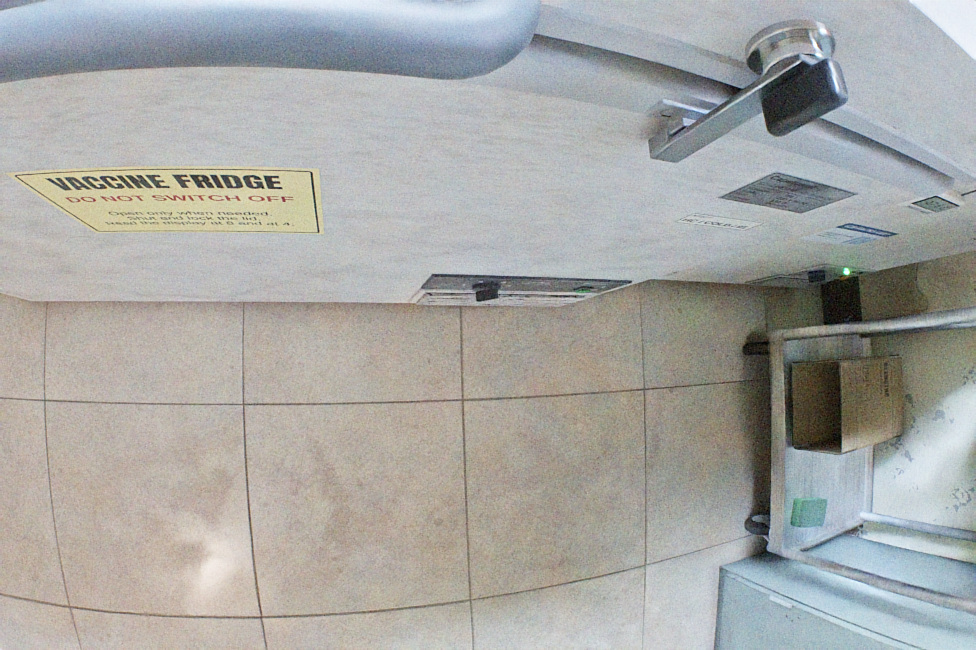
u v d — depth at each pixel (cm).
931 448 92.7
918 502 94.2
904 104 18.6
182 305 77.9
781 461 96.1
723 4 14.0
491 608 89.4
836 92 13.9
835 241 70.1
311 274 58.3
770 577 96.6
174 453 74.7
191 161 24.2
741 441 112.9
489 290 67.6
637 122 23.1
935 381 93.2
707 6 14.2
